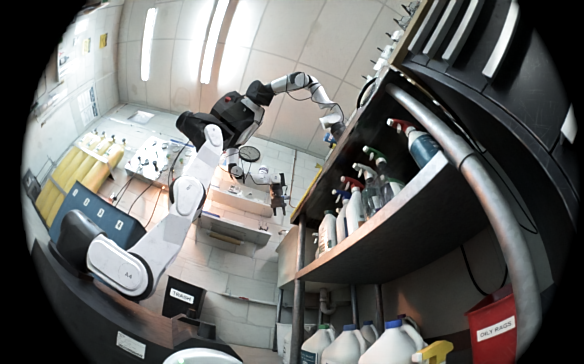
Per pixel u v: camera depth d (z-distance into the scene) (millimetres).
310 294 1389
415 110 336
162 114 2160
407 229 377
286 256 1193
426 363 117
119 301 232
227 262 1323
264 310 1158
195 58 1661
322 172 749
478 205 306
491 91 136
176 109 2202
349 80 1921
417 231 386
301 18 1381
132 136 1648
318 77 1929
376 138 639
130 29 965
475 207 312
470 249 481
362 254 485
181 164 1623
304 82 793
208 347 203
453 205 306
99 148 1030
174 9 1031
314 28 1469
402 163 715
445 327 400
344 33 1483
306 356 420
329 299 1376
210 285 1128
